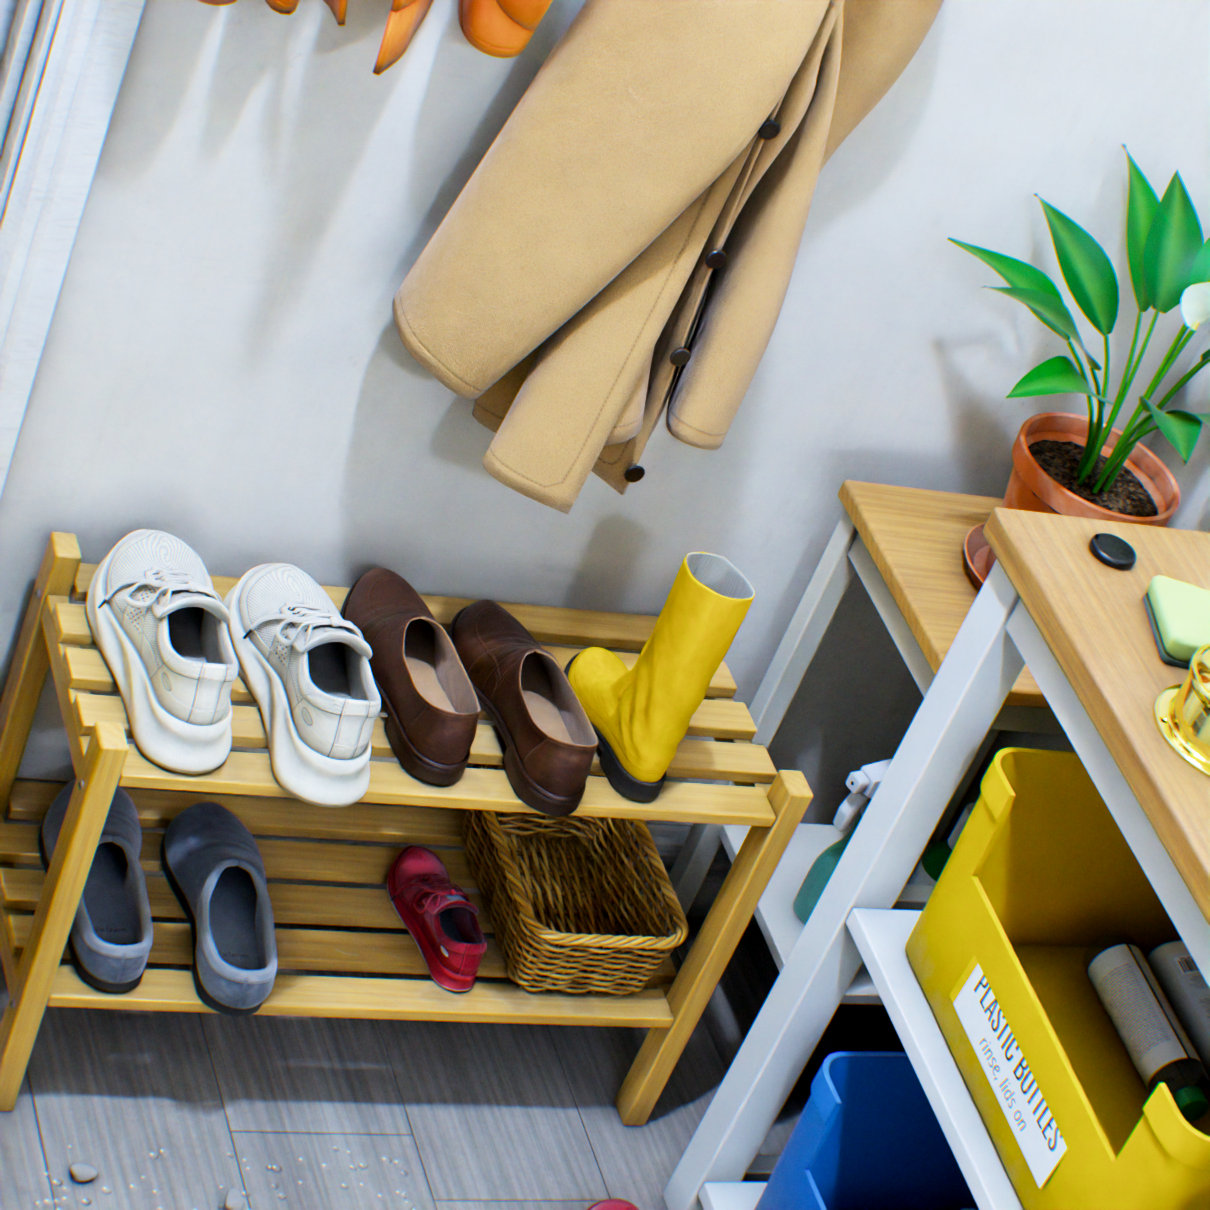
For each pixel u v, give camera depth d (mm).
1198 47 2652
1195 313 2557
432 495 2742
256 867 2710
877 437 2848
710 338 2511
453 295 2480
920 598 2699
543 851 2958
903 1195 2826
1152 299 2643
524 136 2413
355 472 2700
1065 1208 2308
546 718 2667
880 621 3008
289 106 2435
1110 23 2608
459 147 2507
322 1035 2883
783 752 3091
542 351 2505
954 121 2632
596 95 2372
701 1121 2809
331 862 2852
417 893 2806
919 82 2594
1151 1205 2218
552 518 2800
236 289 2536
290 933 2756
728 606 2522
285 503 2700
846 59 2478
